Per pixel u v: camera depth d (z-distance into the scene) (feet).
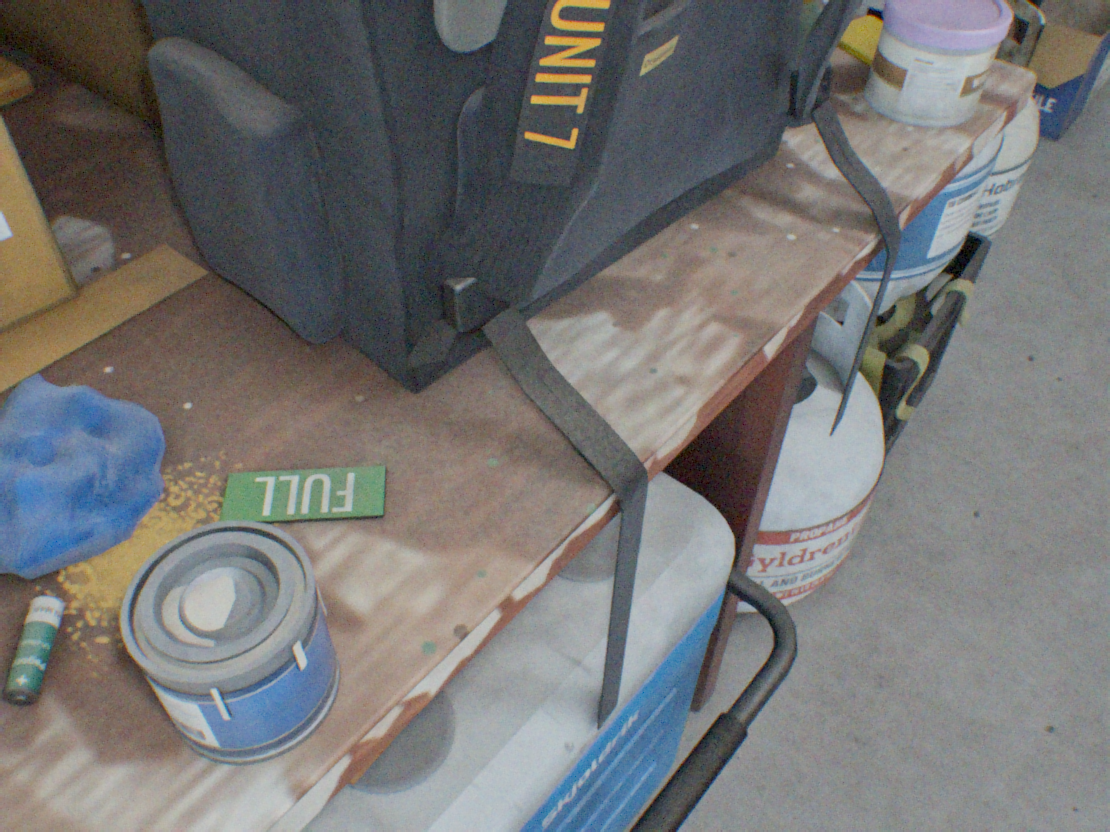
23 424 1.641
